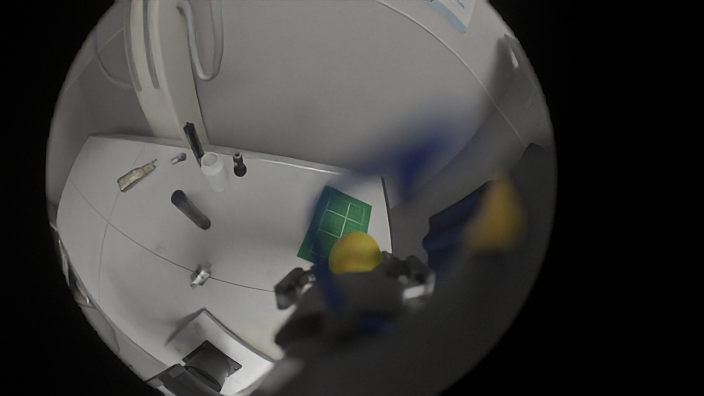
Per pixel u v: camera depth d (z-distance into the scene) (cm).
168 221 25.9
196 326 15.0
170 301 17.1
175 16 16.3
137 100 43.7
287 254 28.4
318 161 75.8
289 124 59.3
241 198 32.8
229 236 28.0
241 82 45.0
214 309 19.4
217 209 30.3
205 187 32.3
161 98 31.5
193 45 26.1
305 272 16.2
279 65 40.2
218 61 27.1
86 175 19.6
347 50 34.3
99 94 28.4
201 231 27.0
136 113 50.1
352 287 6.2
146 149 33.5
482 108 32.2
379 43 30.4
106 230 17.4
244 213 31.2
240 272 24.7
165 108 34.7
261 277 25.1
